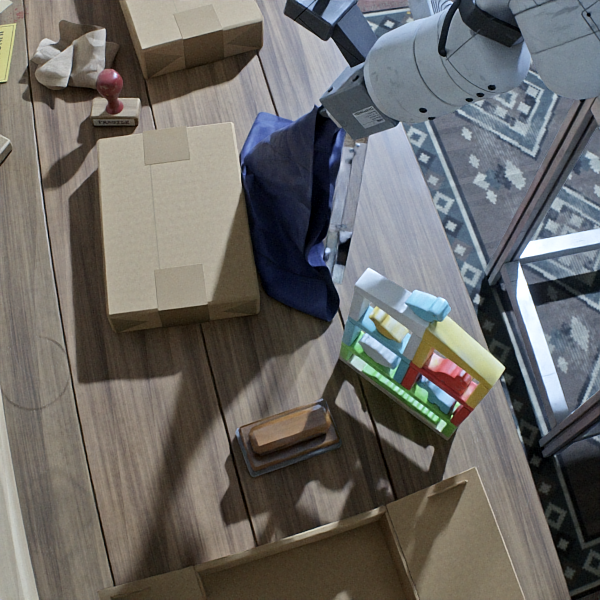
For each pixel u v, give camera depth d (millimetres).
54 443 803
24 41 1011
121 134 956
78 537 766
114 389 830
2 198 914
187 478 797
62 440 805
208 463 805
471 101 568
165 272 836
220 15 965
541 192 1504
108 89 892
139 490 790
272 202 894
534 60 492
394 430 828
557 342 1847
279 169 829
